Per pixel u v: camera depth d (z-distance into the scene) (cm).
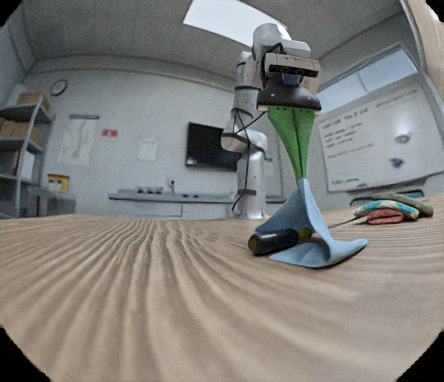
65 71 133.3
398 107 97.7
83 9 71.1
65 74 133.7
